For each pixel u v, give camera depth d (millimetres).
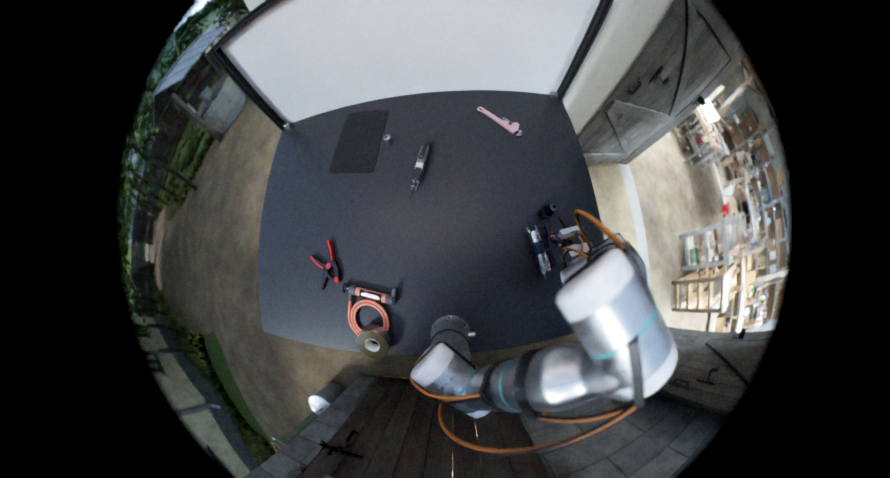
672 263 1644
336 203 895
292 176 934
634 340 127
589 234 861
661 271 1629
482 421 838
